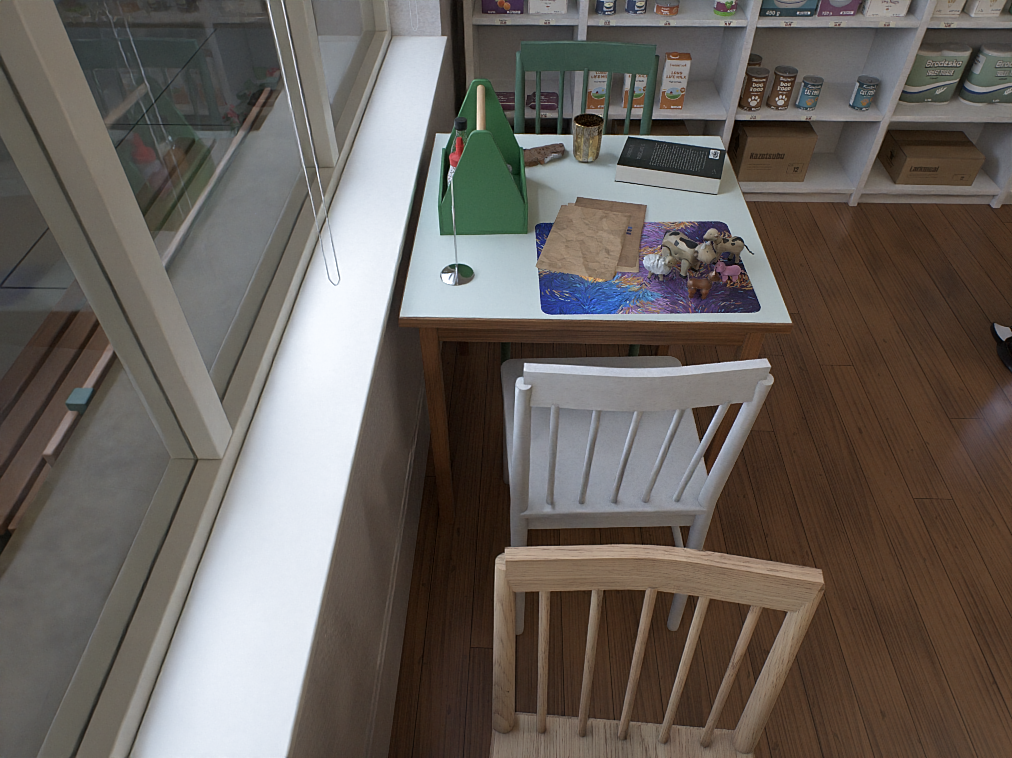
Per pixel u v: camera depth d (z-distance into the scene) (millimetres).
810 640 1689
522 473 1286
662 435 1538
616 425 1558
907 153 2904
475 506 1957
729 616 1732
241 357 1205
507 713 1078
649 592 903
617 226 1573
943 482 2008
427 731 1550
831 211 2979
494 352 2388
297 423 1145
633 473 1467
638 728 1120
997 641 1685
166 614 887
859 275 2674
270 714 831
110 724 792
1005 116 2724
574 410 1590
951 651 1669
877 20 2496
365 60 2080
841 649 1673
